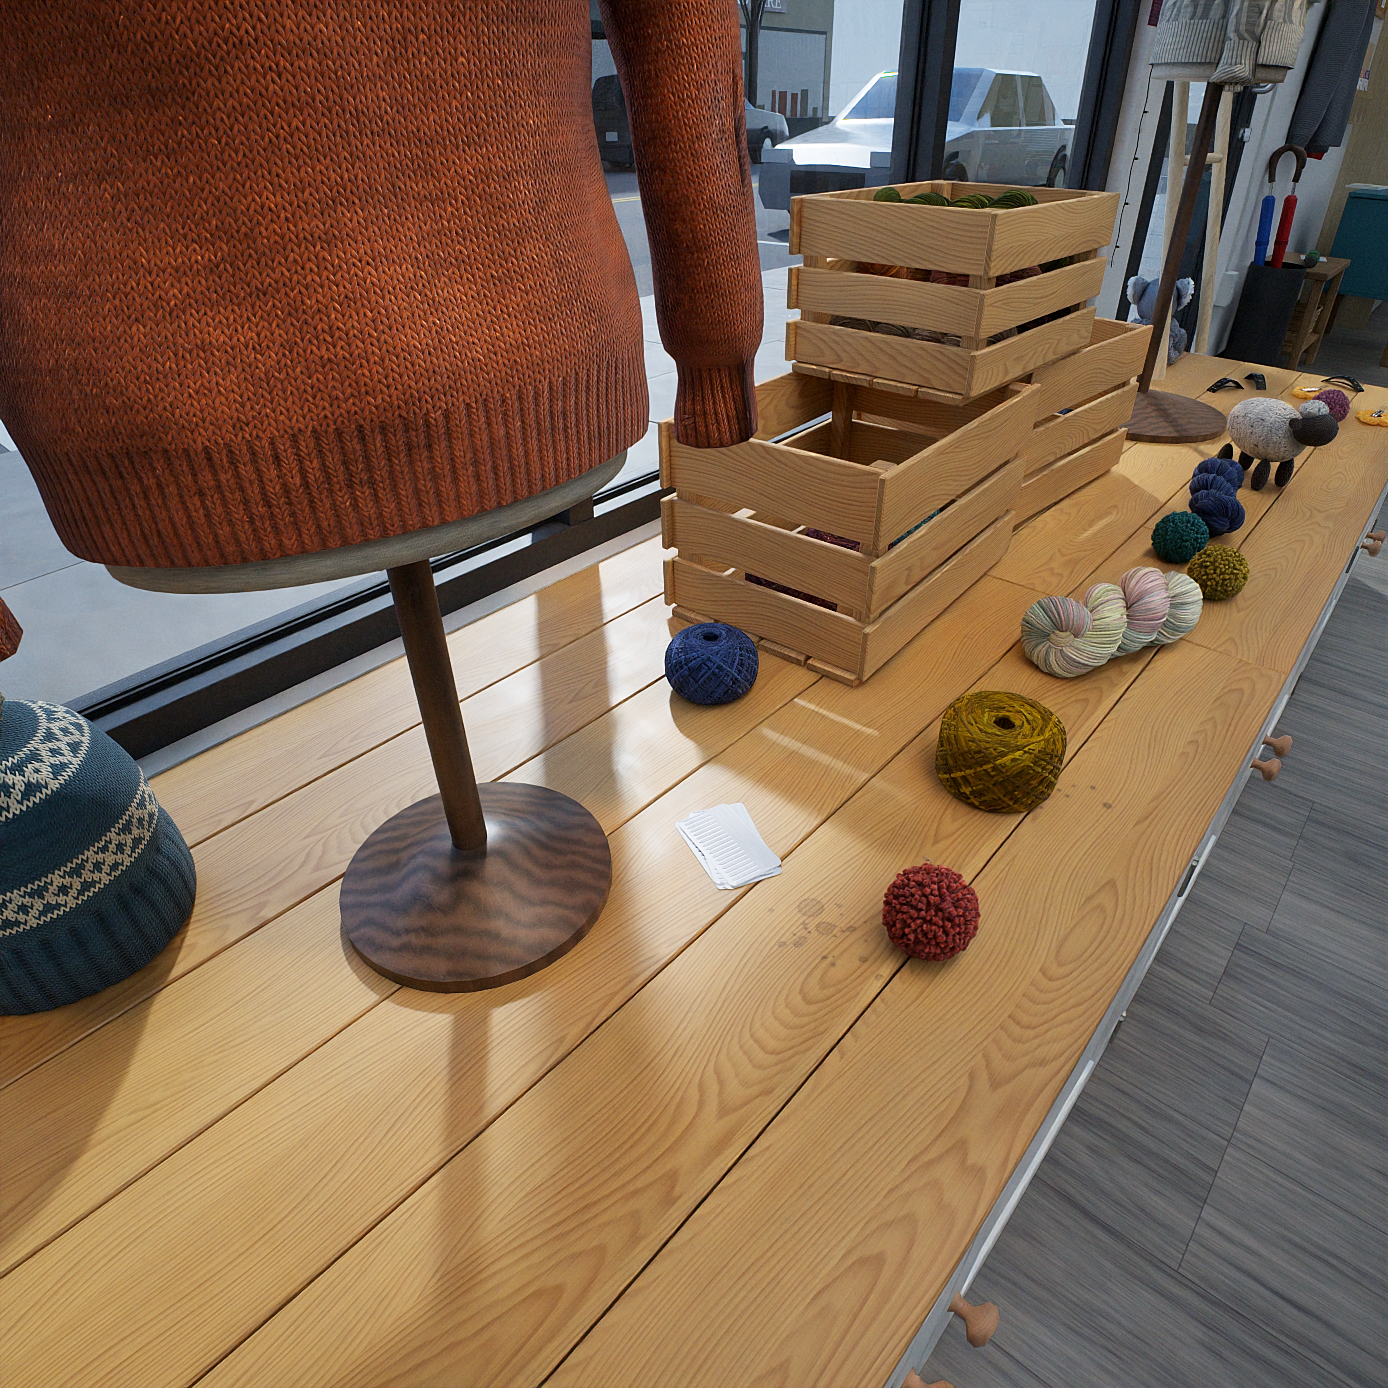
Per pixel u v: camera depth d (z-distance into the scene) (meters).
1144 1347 0.793
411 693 0.937
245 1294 0.458
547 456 0.450
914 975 0.629
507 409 0.419
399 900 0.662
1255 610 1.060
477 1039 0.591
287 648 0.932
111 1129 0.535
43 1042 0.586
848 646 0.921
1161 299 1.570
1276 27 1.207
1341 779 1.466
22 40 0.289
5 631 0.390
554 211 0.410
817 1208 0.496
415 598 0.544
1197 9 1.234
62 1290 0.456
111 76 0.299
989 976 0.627
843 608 1.053
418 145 0.357
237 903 0.693
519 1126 0.539
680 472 0.958
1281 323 3.212
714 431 0.597
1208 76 1.264
